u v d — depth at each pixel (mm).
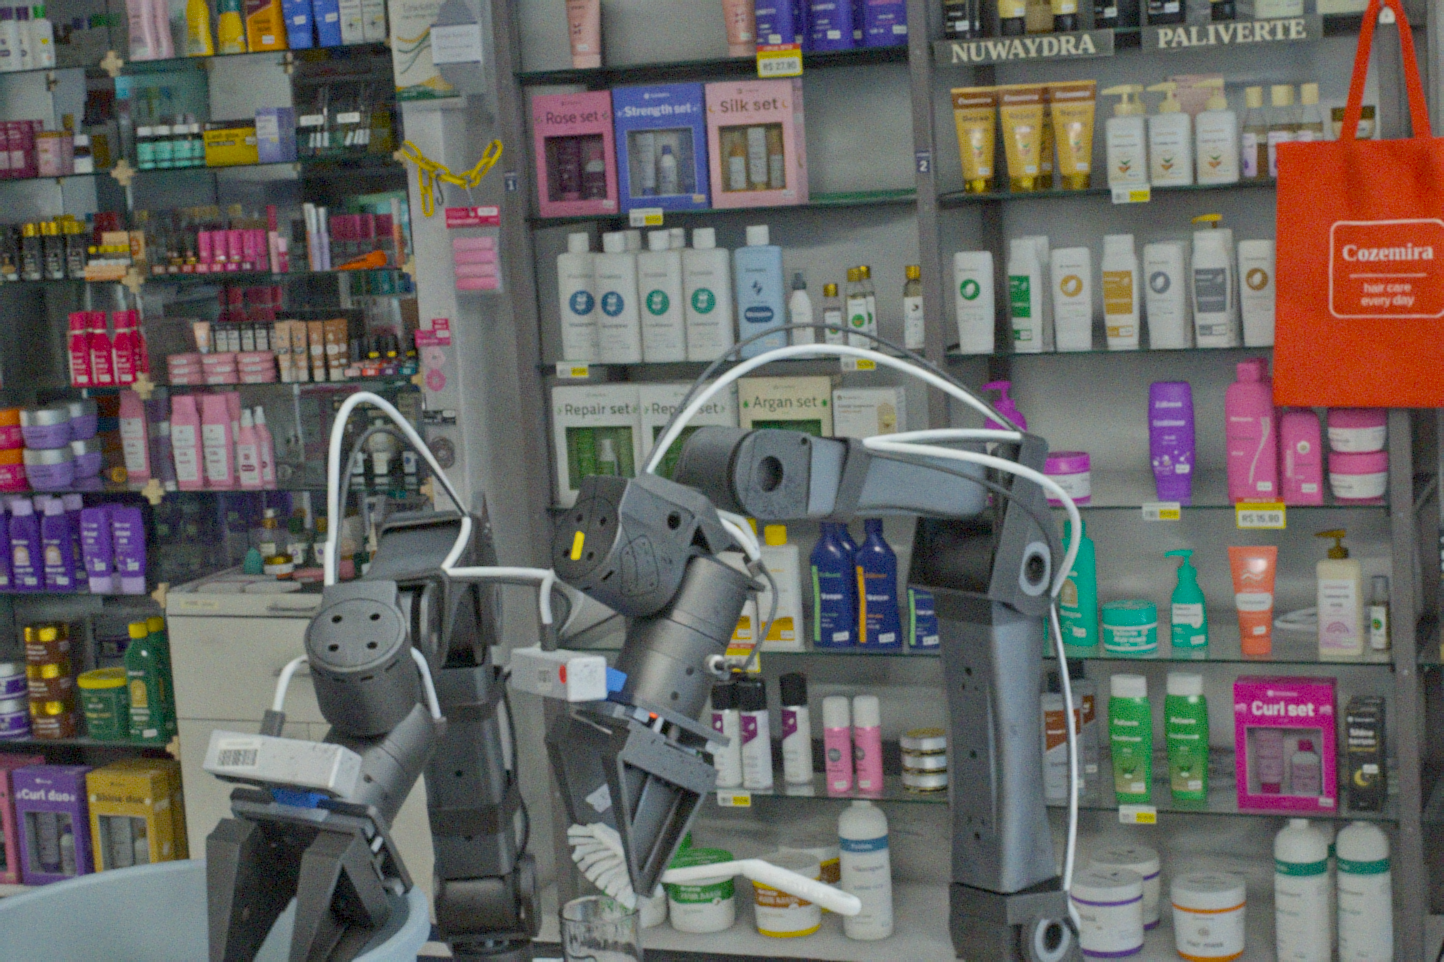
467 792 1940
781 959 4385
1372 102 4252
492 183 4697
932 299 4156
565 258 4465
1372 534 4360
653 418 4416
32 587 5028
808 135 4620
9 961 1584
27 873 5138
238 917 1491
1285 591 4429
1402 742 3986
